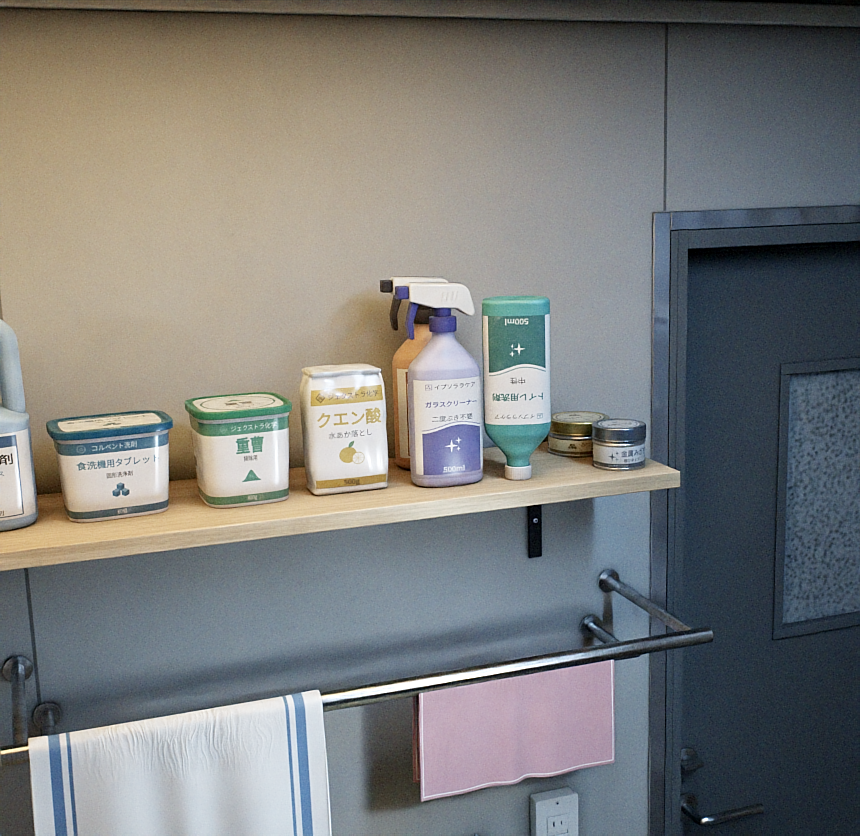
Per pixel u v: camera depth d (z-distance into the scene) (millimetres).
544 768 1698
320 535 1656
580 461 1620
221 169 1523
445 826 1807
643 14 1660
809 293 1965
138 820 1358
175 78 1484
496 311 1472
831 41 1796
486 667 1490
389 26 1564
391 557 1699
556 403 1745
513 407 1492
